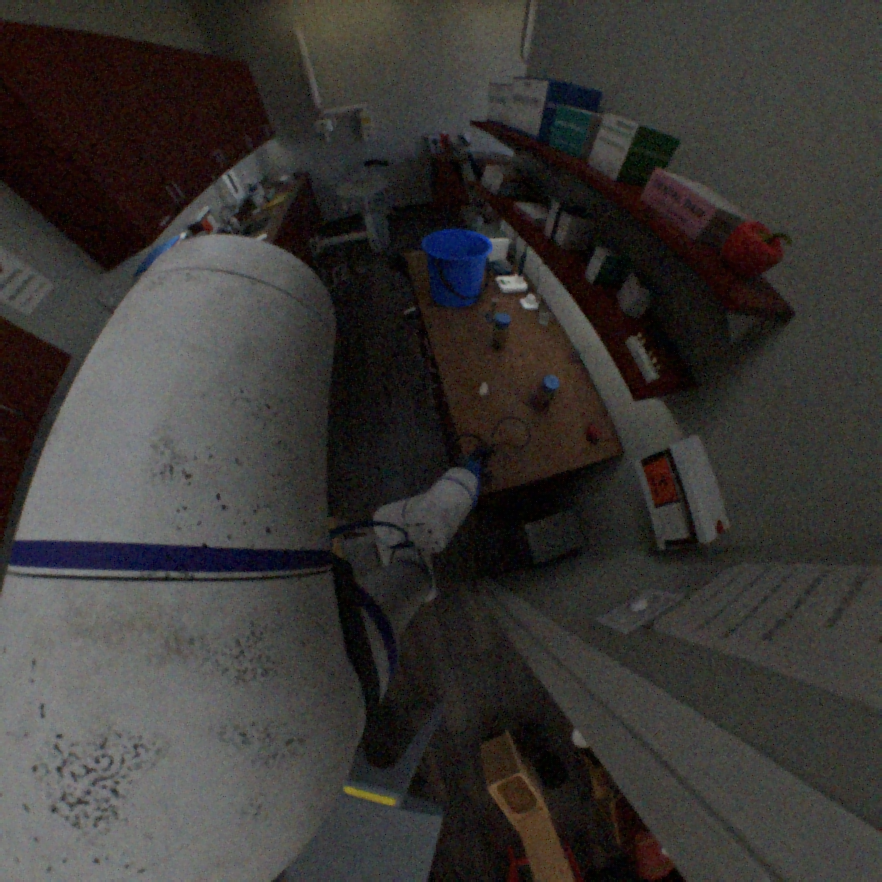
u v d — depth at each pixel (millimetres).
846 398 174
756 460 346
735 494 406
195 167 714
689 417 520
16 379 240
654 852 427
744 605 223
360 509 1637
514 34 1063
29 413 269
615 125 248
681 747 102
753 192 195
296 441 91
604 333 498
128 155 388
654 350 494
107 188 359
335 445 1766
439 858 773
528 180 692
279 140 1614
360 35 961
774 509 311
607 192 302
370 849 425
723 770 73
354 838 440
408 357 1993
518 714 1201
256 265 80
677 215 243
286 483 82
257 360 77
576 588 714
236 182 1311
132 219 475
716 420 437
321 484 110
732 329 290
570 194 606
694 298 397
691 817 66
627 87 259
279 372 86
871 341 132
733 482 410
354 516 1622
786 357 249
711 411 446
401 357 1993
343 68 1175
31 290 313
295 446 90
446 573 1525
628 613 394
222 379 64
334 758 53
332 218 2851
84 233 408
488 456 609
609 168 312
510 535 1513
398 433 1796
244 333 73
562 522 1209
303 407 98
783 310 207
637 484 793
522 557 1350
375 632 144
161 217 598
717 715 115
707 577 361
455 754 1097
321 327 117
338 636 91
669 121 240
